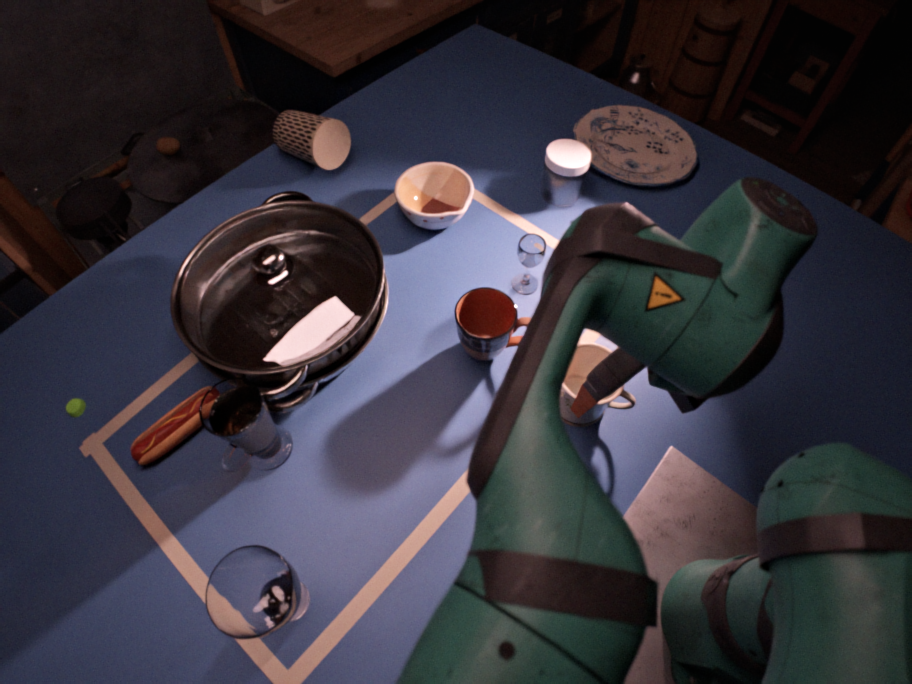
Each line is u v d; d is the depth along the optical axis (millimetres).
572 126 1080
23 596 600
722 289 350
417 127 1074
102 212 1209
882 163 1793
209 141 1416
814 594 286
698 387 368
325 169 948
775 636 308
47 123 1311
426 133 1064
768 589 415
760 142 2372
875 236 932
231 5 1427
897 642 243
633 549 267
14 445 707
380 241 908
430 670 243
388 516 666
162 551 638
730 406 747
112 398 749
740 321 342
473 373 775
